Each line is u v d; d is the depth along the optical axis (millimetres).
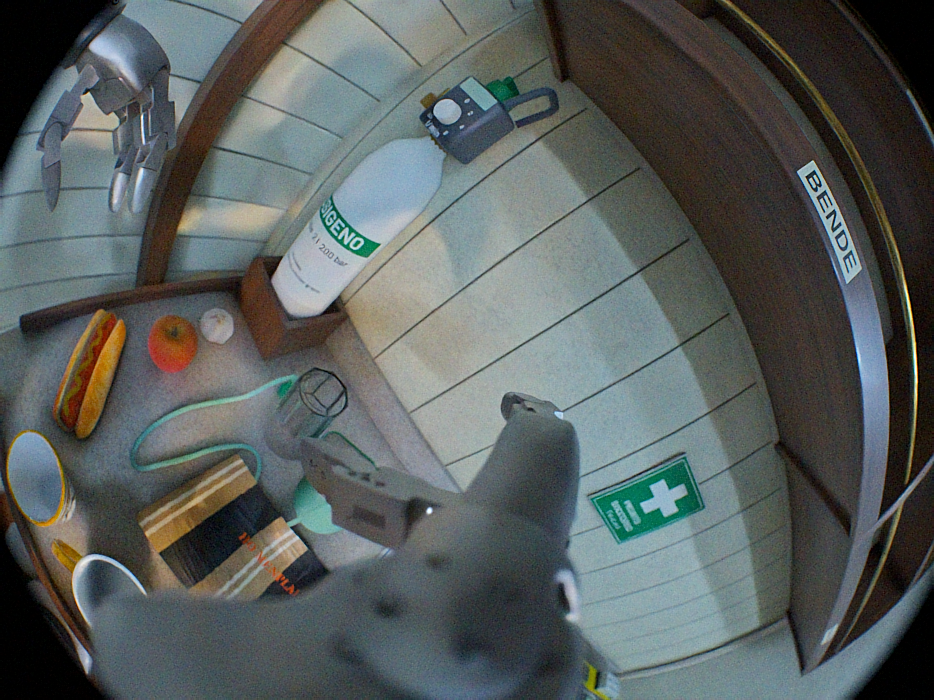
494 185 386
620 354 382
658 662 474
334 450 128
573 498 97
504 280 412
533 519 82
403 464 522
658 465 392
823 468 180
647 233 336
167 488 198
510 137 362
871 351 90
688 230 309
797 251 136
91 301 160
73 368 117
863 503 95
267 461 329
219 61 162
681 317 344
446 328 455
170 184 245
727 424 345
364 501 105
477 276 423
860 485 99
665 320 352
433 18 277
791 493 292
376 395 506
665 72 141
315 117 365
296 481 348
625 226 344
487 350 442
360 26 243
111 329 176
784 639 257
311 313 407
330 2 182
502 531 67
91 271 224
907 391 116
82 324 153
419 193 313
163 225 286
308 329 411
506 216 391
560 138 341
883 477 84
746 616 366
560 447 112
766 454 326
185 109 193
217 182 343
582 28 172
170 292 281
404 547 60
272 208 486
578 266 376
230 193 383
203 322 307
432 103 285
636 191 328
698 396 355
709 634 408
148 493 175
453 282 436
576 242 370
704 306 330
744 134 119
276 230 539
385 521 104
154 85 61
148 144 87
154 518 162
